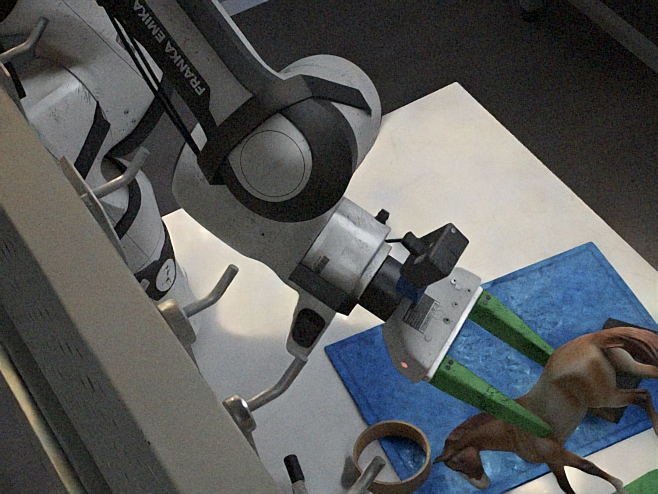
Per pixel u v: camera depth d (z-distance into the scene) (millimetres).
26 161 552
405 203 1652
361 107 995
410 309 1068
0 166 551
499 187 1659
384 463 493
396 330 1060
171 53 939
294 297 1563
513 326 1103
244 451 451
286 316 1544
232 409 522
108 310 496
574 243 1589
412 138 1728
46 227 527
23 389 1016
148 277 1422
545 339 1492
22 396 1012
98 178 1300
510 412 1069
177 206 2747
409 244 1015
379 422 1401
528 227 1612
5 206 536
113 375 476
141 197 1365
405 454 1403
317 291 1050
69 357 739
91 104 1249
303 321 1068
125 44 976
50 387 1000
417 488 1372
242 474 445
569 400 1065
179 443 455
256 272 1592
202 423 459
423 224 1626
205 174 965
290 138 924
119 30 977
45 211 532
